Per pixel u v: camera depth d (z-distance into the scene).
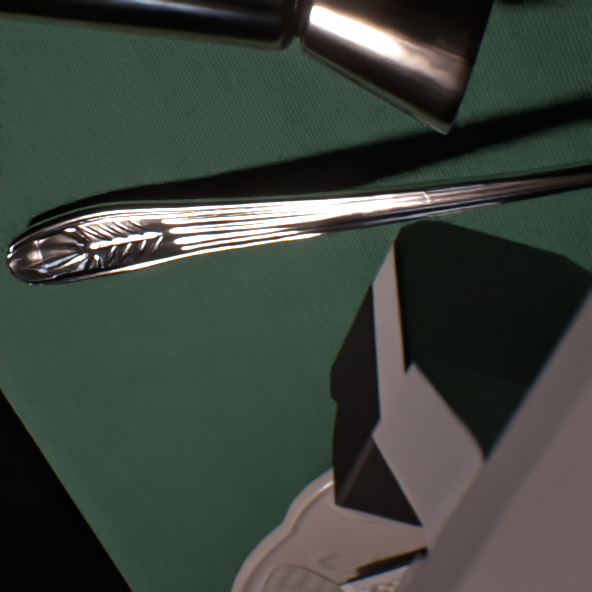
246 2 0.225
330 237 0.292
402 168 0.278
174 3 0.226
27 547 0.666
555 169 0.251
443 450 0.089
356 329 0.118
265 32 0.229
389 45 0.221
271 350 0.313
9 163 0.303
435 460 0.090
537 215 0.276
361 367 0.114
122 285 0.314
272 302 0.305
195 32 0.232
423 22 0.217
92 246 0.304
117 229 0.299
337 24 0.223
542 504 0.055
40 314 0.325
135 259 0.303
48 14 0.234
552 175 0.250
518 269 0.116
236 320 0.311
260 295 0.305
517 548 0.056
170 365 0.323
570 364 0.057
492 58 0.260
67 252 0.306
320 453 0.326
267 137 0.282
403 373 0.103
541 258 0.118
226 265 0.303
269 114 0.279
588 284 0.117
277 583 0.323
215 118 0.283
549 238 0.278
